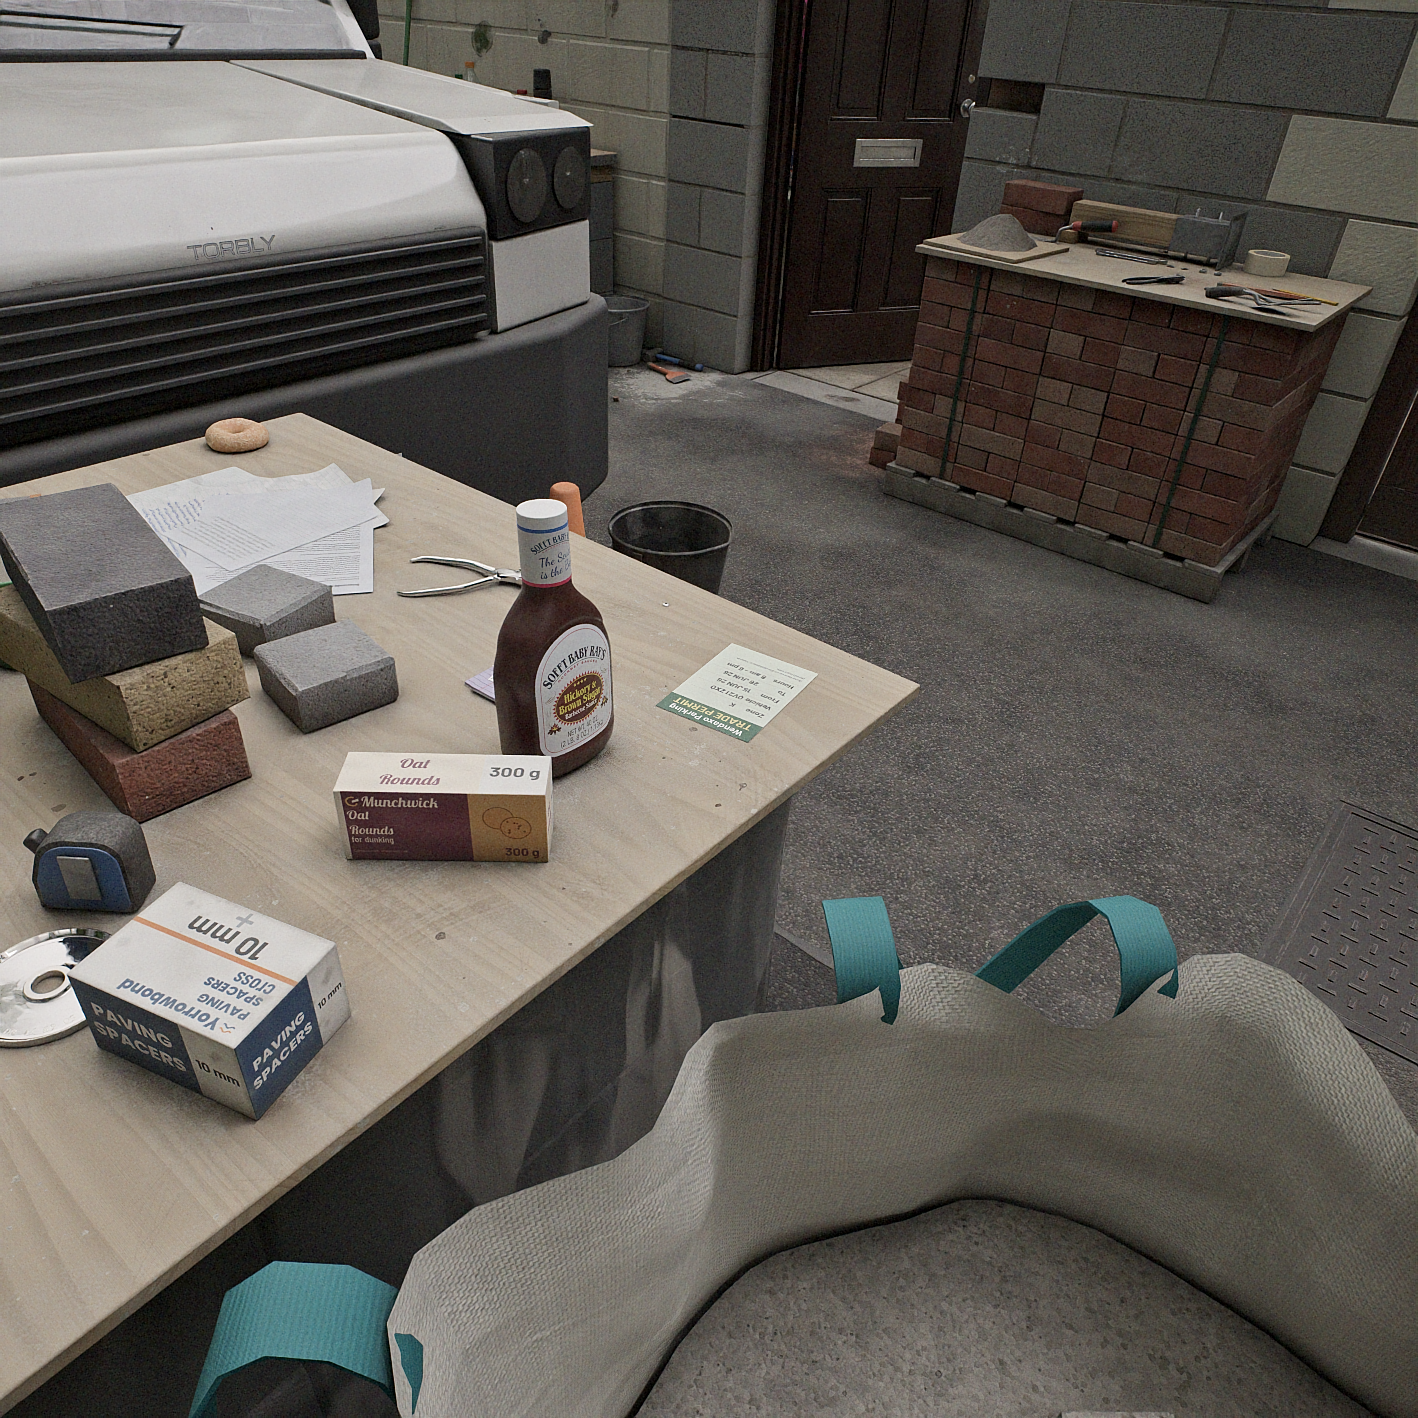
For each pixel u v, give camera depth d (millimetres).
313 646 997
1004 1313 922
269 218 1733
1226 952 1832
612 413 3942
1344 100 2750
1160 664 2631
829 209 4179
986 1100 852
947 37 3986
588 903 808
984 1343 900
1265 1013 799
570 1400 701
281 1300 494
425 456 2096
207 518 1315
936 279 3038
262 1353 474
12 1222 585
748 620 1181
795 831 2039
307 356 1821
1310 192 2878
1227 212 3022
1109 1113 884
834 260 4305
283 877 814
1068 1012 1704
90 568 801
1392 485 3159
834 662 1117
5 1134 628
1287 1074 793
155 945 662
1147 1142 897
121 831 752
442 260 1960
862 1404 856
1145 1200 948
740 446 3726
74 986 645
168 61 2265
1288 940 1868
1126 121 3090
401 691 1031
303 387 1849
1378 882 2003
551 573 839
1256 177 2943
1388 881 2007
